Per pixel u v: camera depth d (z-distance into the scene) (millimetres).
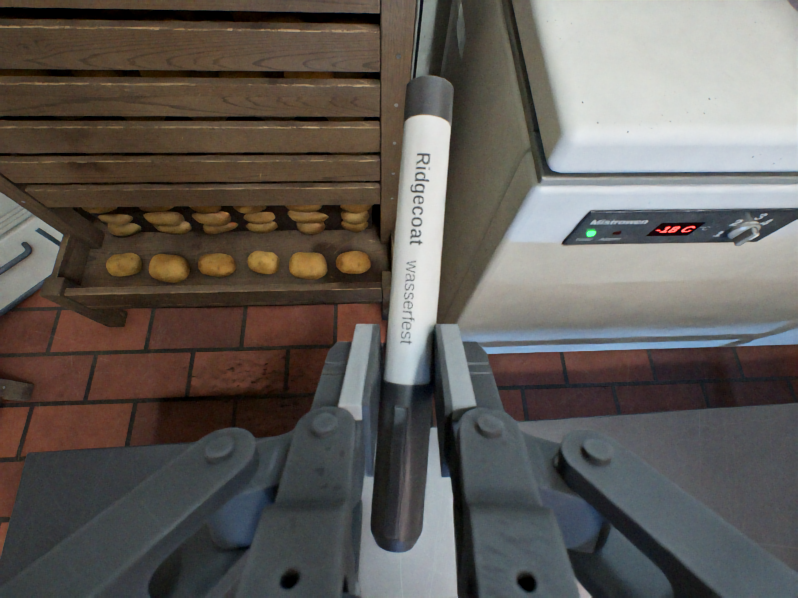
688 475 374
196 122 669
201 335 1112
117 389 1050
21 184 795
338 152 770
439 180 121
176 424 1025
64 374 1058
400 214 122
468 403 86
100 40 522
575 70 346
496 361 1120
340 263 984
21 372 1055
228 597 325
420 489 117
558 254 529
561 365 1124
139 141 689
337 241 1057
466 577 60
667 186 407
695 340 1030
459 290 765
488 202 555
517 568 50
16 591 53
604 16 374
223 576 73
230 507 72
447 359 100
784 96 345
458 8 720
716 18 380
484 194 575
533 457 78
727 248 533
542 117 372
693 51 361
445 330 113
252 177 790
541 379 1107
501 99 489
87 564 56
